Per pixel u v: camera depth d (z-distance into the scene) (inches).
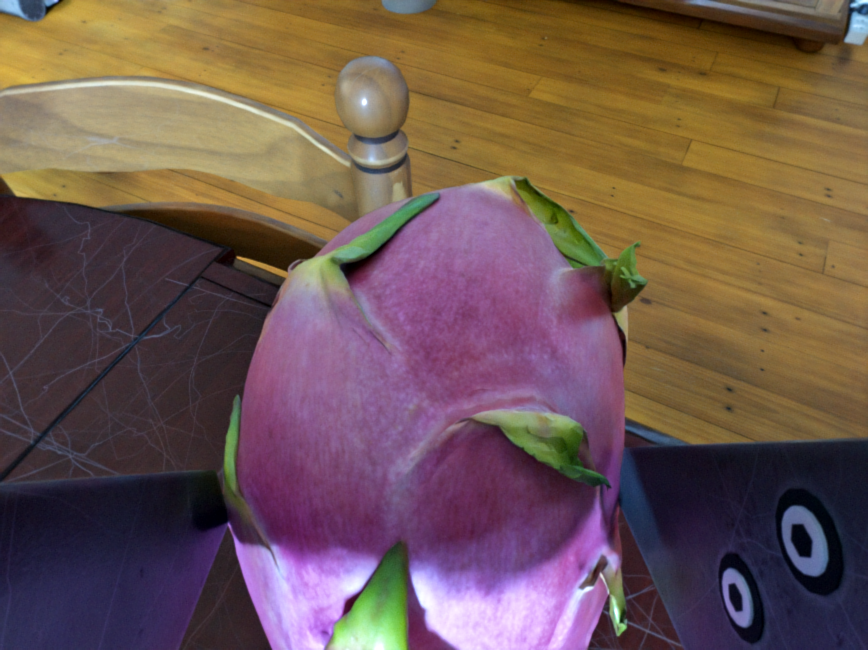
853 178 60.26
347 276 3.59
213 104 15.20
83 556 2.27
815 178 60.40
